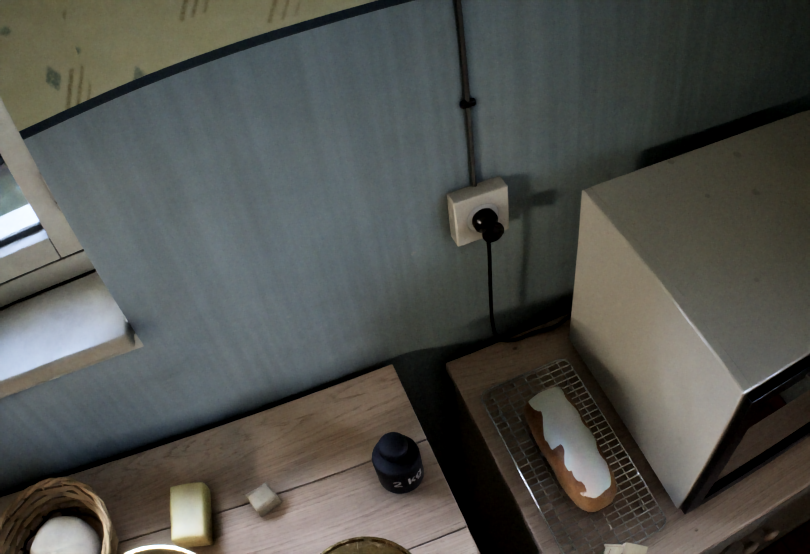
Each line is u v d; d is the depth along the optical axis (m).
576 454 0.937
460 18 0.741
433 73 0.789
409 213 0.929
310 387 1.113
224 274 0.882
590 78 0.877
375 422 1.039
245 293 0.919
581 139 0.950
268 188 0.817
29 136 0.642
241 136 0.753
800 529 1.492
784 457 0.935
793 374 0.658
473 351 1.211
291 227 0.871
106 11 0.590
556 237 1.079
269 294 0.937
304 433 1.039
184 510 0.923
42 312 0.904
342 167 0.836
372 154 0.839
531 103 0.873
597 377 1.072
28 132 0.639
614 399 1.027
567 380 1.095
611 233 0.859
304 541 0.910
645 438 0.949
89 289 0.924
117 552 0.914
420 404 1.269
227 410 1.078
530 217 1.024
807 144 0.917
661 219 0.846
